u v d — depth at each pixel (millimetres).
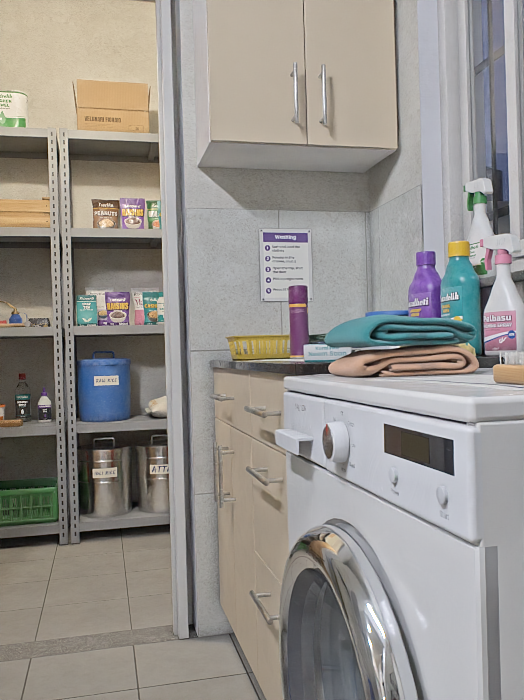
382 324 1003
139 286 3692
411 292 1728
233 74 1890
